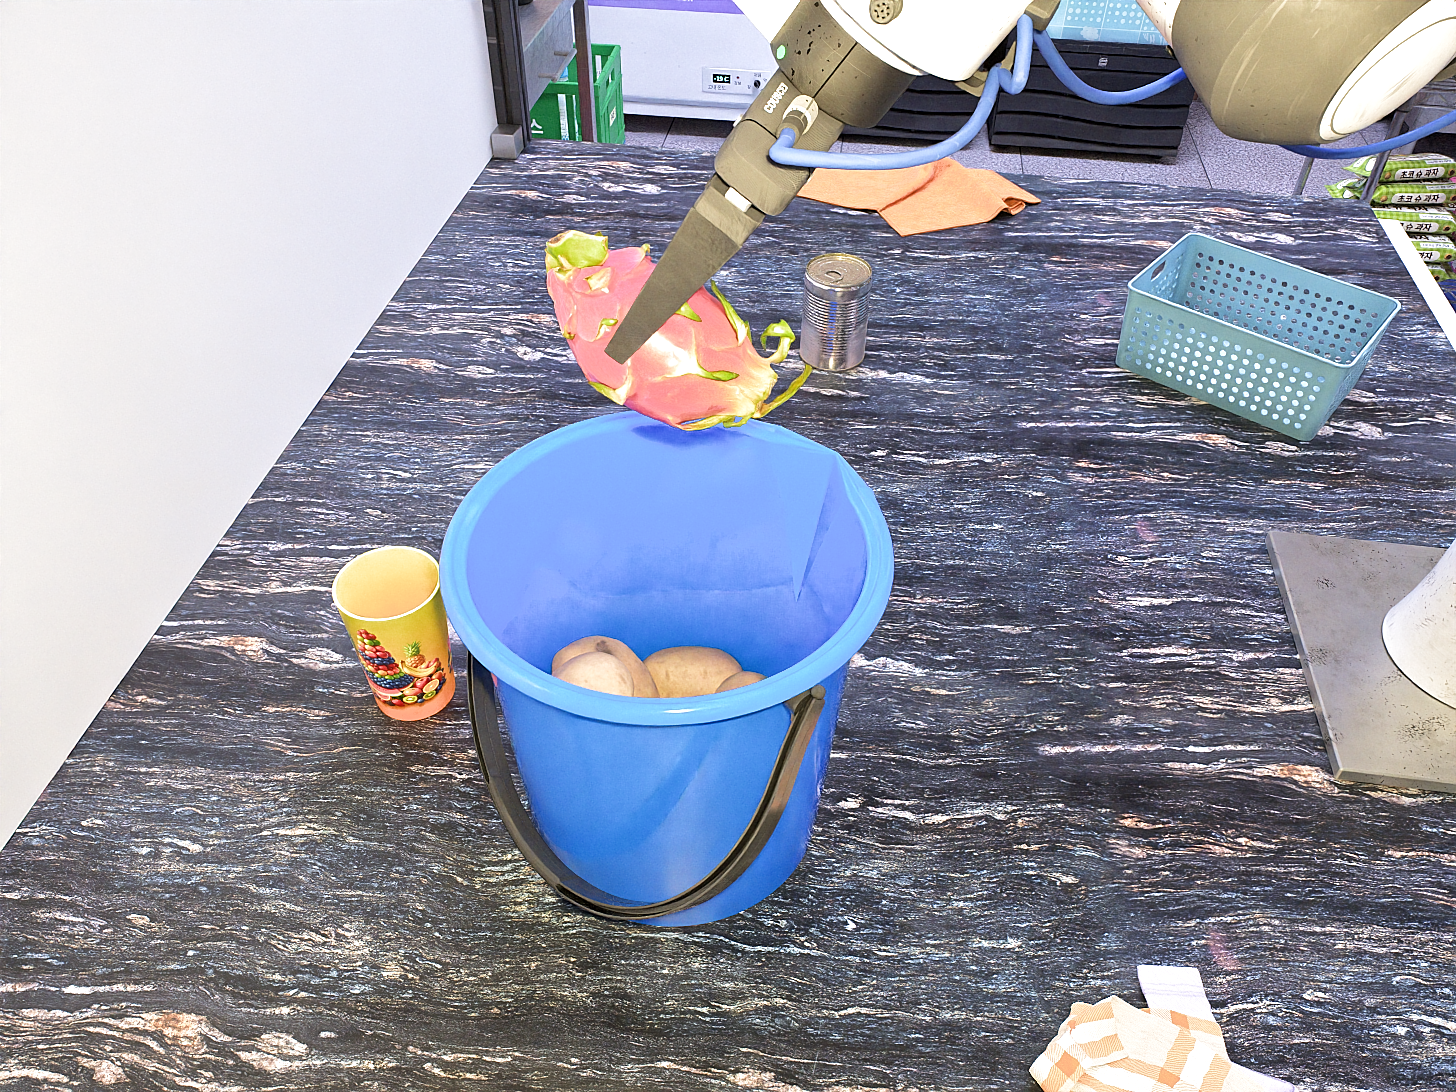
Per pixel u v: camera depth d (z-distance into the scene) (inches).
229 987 29.72
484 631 24.98
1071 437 47.67
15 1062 28.22
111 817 33.49
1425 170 87.27
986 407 49.18
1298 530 43.51
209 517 41.48
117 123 34.16
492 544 28.93
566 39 98.20
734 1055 28.59
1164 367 50.07
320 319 48.26
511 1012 29.33
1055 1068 27.67
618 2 144.61
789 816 29.37
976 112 16.75
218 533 42.19
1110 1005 28.68
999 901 31.82
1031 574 41.55
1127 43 141.41
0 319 30.39
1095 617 39.99
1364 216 62.94
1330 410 47.61
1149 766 35.29
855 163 15.84
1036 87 146.44
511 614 30.74
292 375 46.41
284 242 44.63
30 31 30.31
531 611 31.81
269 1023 29.03
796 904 31.69
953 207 62.89
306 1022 29.07
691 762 25.45
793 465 30.43
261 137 42.15
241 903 31.50
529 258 58.31
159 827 33.26
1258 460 46.68
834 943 30.84
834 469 29.90
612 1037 28.88
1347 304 49.77
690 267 18.26
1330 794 34.59
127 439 36.29
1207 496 44.94
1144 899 31.92
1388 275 58.11
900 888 32.09
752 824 24.96
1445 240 87.30
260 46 41.40
